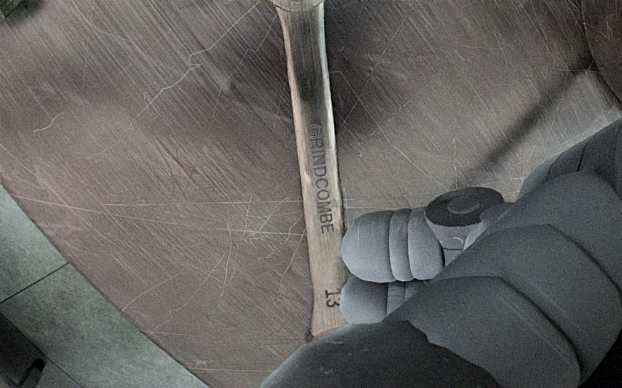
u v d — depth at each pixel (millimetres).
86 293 1092
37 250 1084
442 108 169
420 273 78
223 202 172
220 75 168
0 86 169
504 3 166
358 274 83
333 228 166
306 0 157
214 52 168
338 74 168
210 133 170
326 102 162
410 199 172
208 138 170
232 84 169
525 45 167
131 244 174
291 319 176
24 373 1046
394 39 167
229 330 177
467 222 75
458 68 168
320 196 165
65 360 1117
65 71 169
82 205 173
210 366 179
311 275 169
